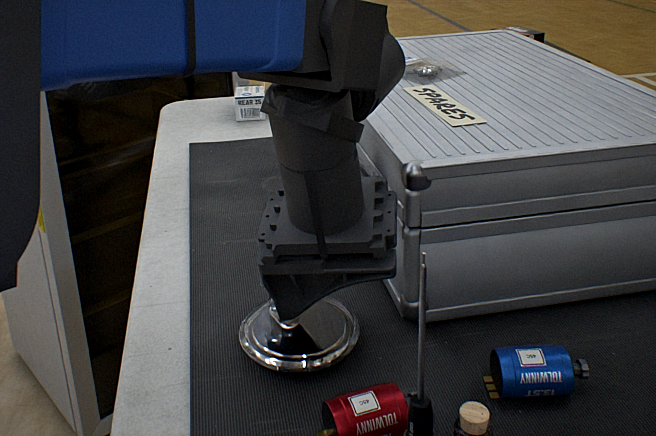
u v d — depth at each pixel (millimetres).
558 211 569
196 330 587
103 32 269
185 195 859
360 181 482
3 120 216
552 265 583
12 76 216
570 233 576
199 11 317
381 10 423
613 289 601
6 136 218
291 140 441
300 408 495
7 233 223
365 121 650
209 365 543
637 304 598
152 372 544
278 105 435
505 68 798
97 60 268
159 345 576
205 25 322
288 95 435
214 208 811
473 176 542
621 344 548
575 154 550
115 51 277
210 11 324
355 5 410
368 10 417
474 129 610
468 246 562
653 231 591
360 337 570
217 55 333
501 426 471
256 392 512
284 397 506
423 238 550
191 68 318
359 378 523
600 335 560
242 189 860
